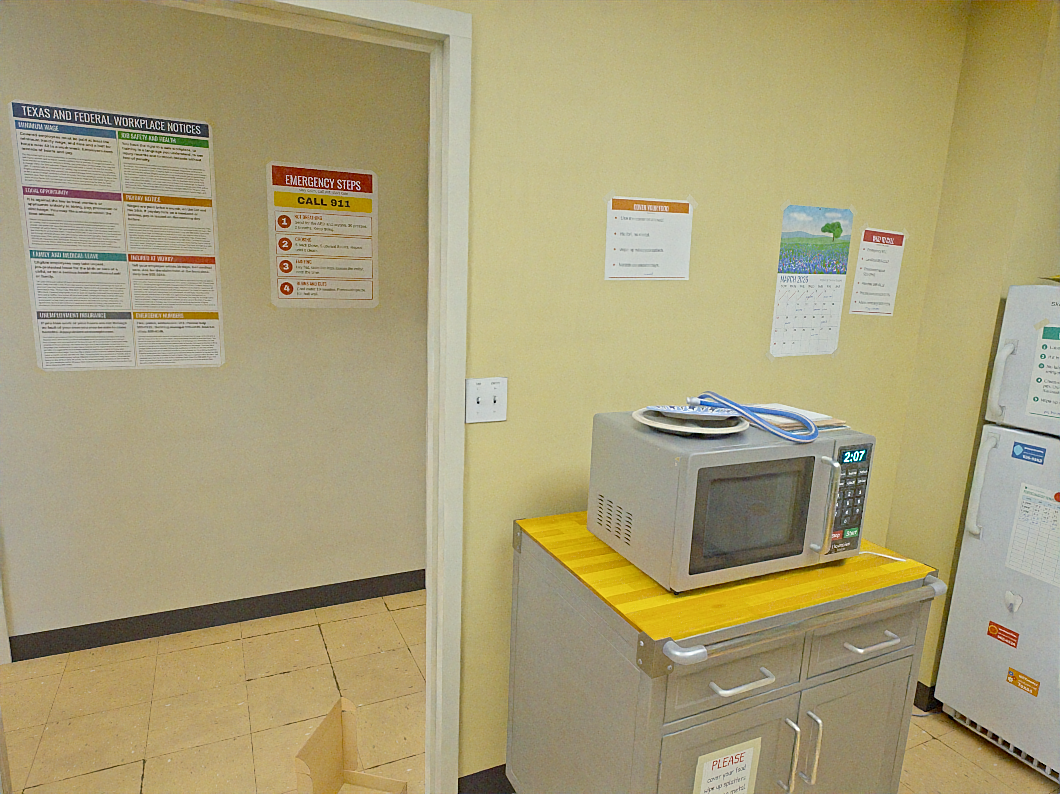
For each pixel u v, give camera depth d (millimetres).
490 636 1839
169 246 2459
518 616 1735
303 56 2523
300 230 2641
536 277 1680
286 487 2822
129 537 2600
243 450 2717
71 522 2504
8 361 2322
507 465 1753
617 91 1672
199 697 2347
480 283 1619
